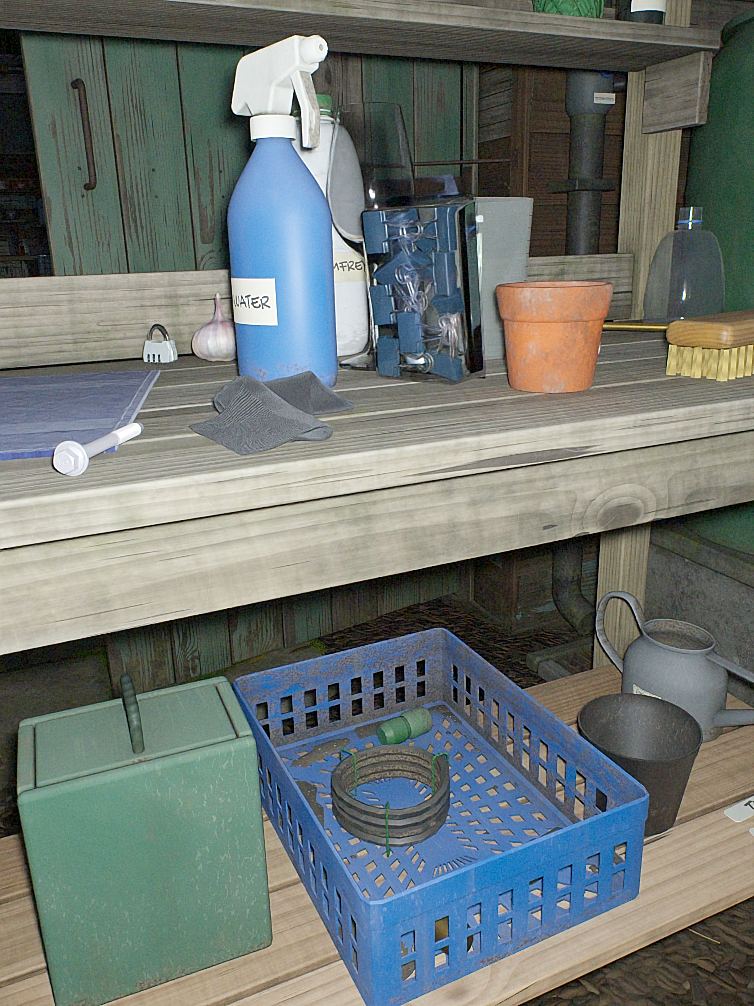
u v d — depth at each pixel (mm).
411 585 2052
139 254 1482
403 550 541
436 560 554
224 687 767
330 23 791
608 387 637
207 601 492
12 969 737
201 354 823
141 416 578
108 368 817
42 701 1718
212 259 1561
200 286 895
